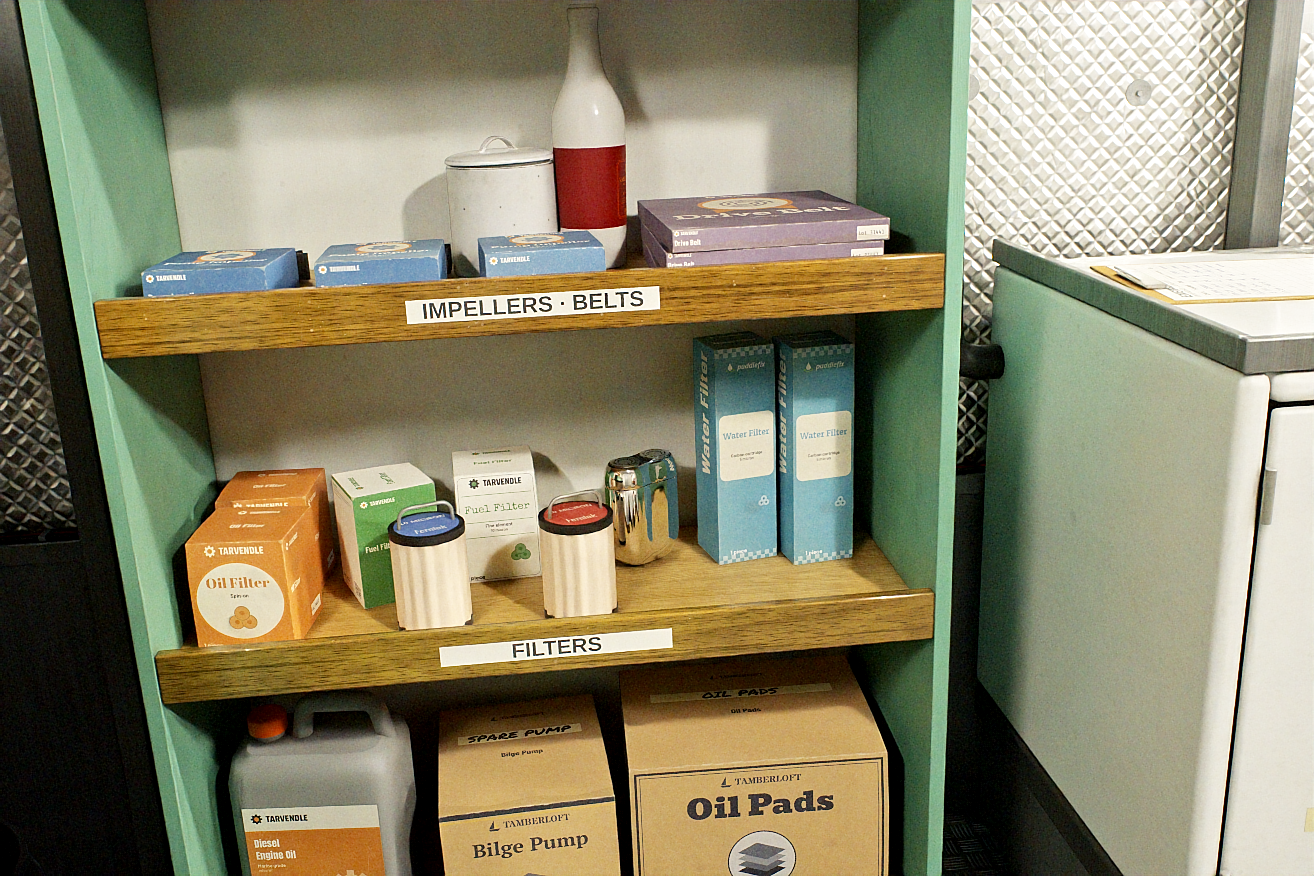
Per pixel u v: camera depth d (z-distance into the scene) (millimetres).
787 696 1573
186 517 1418
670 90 1483
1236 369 1065
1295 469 1081
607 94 1373
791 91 1498
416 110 1459
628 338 1565
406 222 1495
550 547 1349
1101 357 1309
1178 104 1616
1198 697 1160
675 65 1475
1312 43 1612
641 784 1432
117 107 1272
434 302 1191
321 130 1454
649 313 1217
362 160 1468
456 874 1430
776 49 1482
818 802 1456
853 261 1224
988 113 1592
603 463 1609
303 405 1546
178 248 1461
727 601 1419
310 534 1403
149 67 1395
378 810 1419
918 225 1311
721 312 1224
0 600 1645
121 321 1166
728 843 1463
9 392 1563
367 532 1413
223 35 1413
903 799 1521
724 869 1473
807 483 1481
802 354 1433
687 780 1435
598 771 1482
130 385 1252
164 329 1172
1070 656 1439
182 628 1373
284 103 1441
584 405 1584
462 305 1195
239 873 1541
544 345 1556
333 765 1408
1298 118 1637
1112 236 1655
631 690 1601
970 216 1628
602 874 1461
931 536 1340
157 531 1307
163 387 1364
